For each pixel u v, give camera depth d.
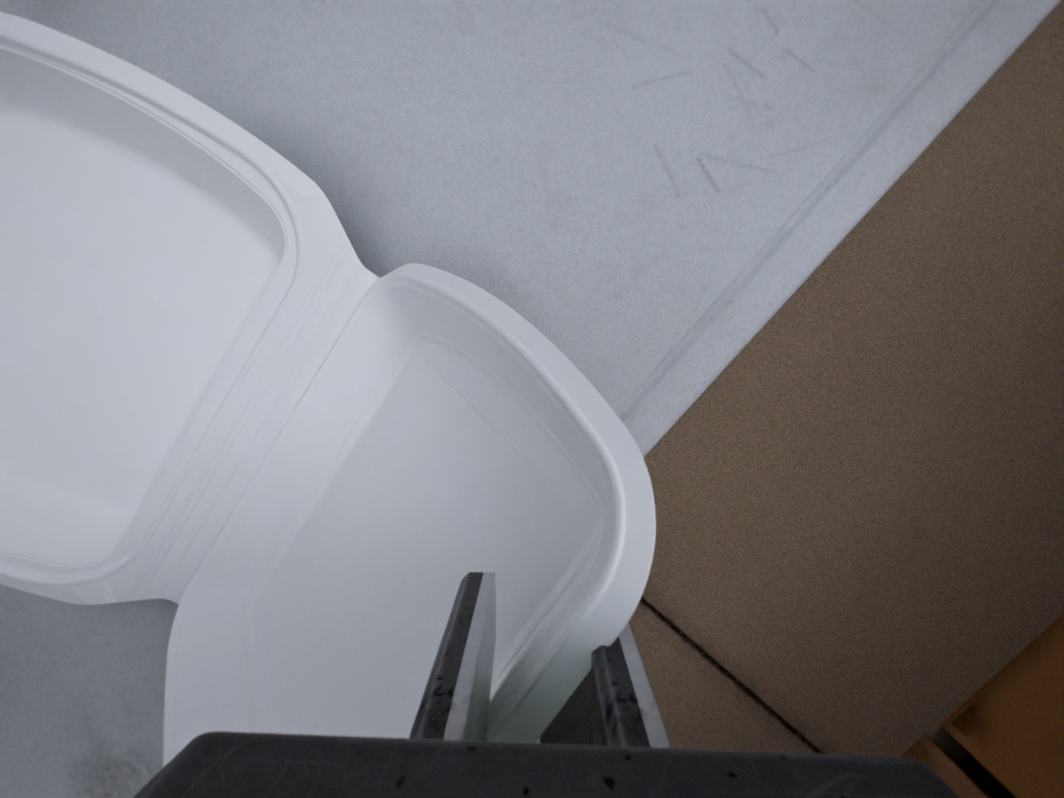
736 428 0.918
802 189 0.195
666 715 0.979
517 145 0.205
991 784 0.920
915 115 0.188
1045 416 0.858
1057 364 0.849
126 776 0.253
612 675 0.080
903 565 0.905
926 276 0.861
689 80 0.196
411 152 0.211
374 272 0.217
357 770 0.052
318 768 0.052
